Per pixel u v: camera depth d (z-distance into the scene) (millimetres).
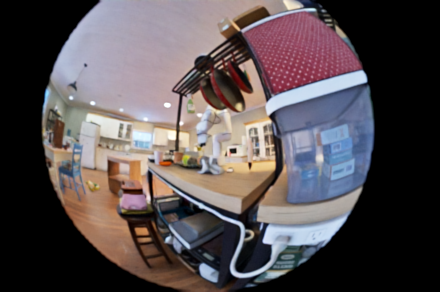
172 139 4817
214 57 767
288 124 243
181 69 1588
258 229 355
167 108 3100
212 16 685
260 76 497
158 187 2249
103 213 446
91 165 1673
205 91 711
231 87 740
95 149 2058
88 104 1933
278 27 105
